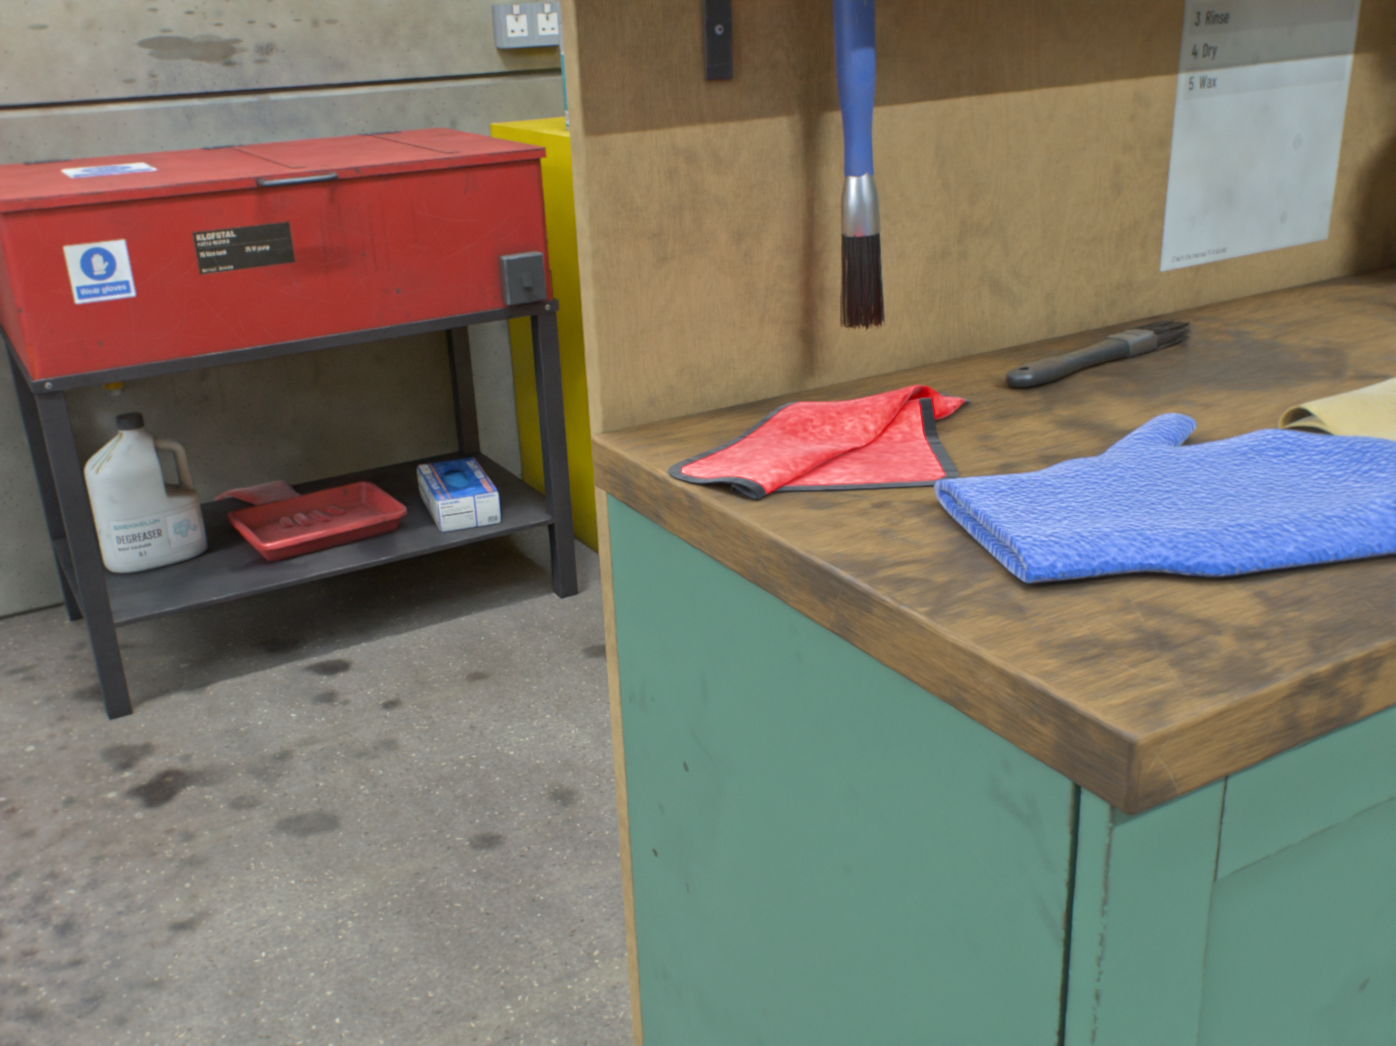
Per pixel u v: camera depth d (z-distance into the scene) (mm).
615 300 905
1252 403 926
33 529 2839
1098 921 597
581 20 837
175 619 2833
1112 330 1124
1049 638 617
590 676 2522
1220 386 965
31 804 2202
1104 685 575
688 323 939
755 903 883
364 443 3140
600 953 1803
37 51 2592
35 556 2857
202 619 2827
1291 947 696
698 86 889
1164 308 1171
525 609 2805
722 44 885
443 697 2471
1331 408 840
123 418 2545
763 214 943
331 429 3091
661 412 949
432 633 2719
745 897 894
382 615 2807
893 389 993
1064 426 897
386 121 2950
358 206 2393
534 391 3173
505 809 2126
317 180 2301
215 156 2587
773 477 807
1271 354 1036
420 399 3176
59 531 2779
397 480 3029
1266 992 696
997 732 611
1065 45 1032
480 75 3034
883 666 695
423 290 2497
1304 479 742
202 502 2995
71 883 2001
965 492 739
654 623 924
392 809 2140
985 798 645
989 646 612
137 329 2272
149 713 2464
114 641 2407
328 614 2823
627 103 868
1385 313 1135
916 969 732
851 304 941
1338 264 1269
